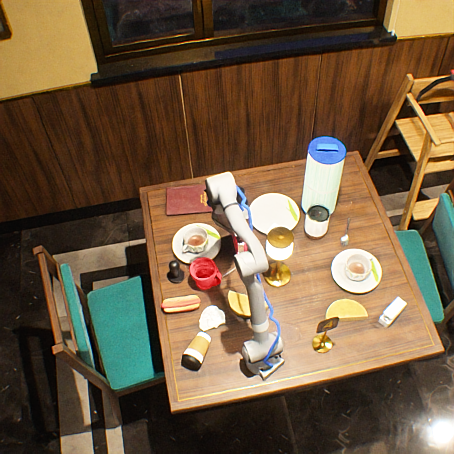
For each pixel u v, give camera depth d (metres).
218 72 2.343
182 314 1.801
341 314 1.745
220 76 2.364
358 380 2.398
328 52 2.360
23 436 2.294
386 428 2.263
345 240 1.941
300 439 2.258
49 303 1.699
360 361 1.680
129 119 2.464
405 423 2.270
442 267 2.716
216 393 1.641
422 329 1.731
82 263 2.815
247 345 1.586
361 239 1.943
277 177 2.123
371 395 2.354
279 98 2.537
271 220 1.996
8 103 2.239
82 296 2.118
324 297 1.816
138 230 2.923
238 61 2.314
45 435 2.297
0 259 2.847
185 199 2.063
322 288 1.836
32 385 2.435
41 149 2.499
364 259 1.845
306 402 2.352
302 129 2.740
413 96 2.455
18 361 2.506
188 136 2.629
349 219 1.989
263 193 2.080
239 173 2.142
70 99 2.298
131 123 2.487
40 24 1.983
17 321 2.630
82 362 1.738
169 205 2.049
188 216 2.031
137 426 2.316
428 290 2.116
